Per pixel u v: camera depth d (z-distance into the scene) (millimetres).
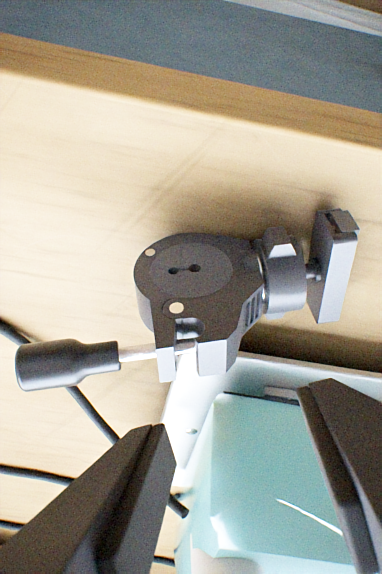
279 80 266
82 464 393
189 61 261
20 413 347
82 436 365
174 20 300
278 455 256
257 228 234
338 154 208
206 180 218
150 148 209
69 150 211
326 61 301
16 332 285
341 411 59
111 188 223
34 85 193
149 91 200
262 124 201
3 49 202
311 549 248
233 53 281
